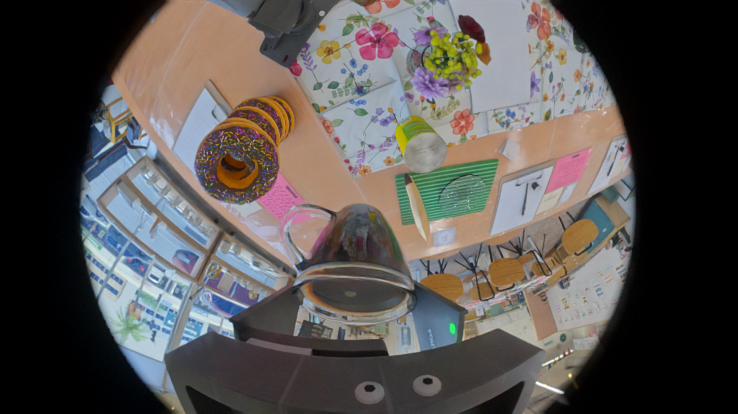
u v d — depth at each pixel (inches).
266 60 8.71
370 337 227.42
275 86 10.27
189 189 59.34
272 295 2.86
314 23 6.78
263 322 2.18
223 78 9.10
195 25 5.03
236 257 94.74
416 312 3.62
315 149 14.39
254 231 24.87
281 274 108.77
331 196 18.43
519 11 3.73
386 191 17.55
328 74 9.81
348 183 17.04
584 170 11.32
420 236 23.23
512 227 21.00
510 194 16.22
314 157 14.99
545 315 98.75
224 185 6.06
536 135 10.63
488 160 13.63
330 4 5.95
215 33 6.18
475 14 5.24
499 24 5.15
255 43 7.61
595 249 41.19
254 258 92.45
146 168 39.96
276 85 10.22
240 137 5.15
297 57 8.77
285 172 16.28
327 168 15.83
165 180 48.07
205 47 6.75
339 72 9.71
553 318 89.52
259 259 93.34
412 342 229.66
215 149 4.81
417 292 3.72
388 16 6.68
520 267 36.03
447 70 4.88
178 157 14.19
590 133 7.68
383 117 12.06
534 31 4.36
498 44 6.27
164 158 45.47
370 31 7.54
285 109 10.75
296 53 8.29
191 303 54.60
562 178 13.25
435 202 18.10
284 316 3.04
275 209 20.43
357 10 6.48
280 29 4.49
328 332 82.46
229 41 7.01
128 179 29.83
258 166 6.54
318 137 13.55
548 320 92.57
